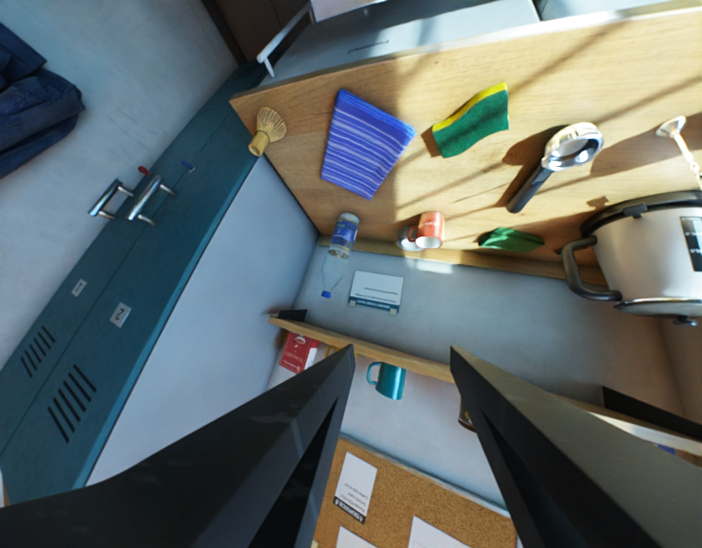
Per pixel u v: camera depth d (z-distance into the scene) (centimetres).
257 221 52.9
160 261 40.7
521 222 46.4
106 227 57.7
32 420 32.7
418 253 72.2
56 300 48.7
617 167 28.3
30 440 30.8
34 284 48.1
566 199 36.6
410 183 45.3
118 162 60.3
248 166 46.9
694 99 19.1
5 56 34.4
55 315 45.6
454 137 30.2
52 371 37.1
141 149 65.2
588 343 49.2
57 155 48.3
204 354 43.2
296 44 44.4
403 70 25.5
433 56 23.2
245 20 80.5
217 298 44.6
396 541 43.5
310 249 85.4
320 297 78.4
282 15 76.4
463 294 63.8
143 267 41.8
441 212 52.0
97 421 28.3
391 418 55.5
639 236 30.9
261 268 57.6
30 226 46.2
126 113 59.7
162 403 35.5
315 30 45.3
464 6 28.8
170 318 35.2
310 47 40.3
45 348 41.0
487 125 27.0
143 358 31.8
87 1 47.2
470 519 41.7
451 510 43.3
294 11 74.4
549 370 49.5
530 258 60.1
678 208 28.3
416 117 31.0
